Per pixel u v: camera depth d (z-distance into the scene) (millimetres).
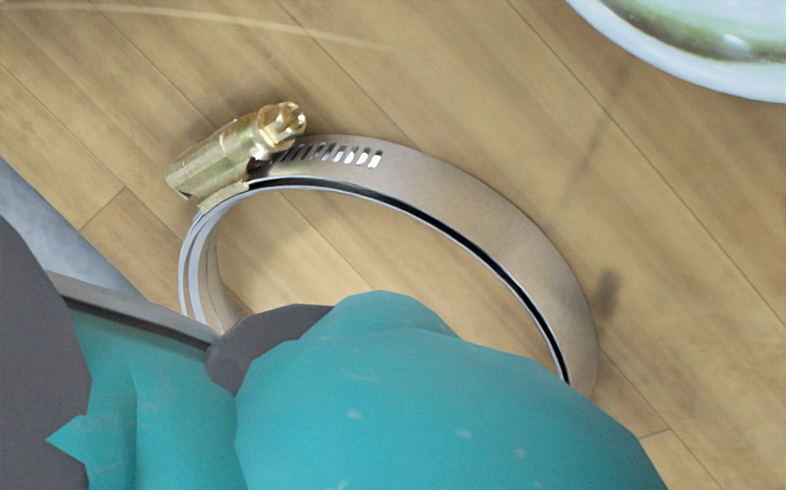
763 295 242
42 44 315
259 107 288
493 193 263
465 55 244
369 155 268
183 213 333
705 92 218
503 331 295
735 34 190
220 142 284
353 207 294
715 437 278
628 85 227
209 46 283
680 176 234
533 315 259
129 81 307
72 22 303
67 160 345
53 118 335
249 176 282
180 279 321
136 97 310
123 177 336
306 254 316
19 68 327
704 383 268
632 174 241
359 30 255
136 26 291
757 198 227
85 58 310
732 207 232
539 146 249
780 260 234
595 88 231
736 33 190
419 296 303
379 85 263
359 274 310
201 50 285
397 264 300
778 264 235
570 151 246
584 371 274
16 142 352
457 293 295
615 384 285
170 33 287
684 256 247
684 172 233
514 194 263
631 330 270
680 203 239
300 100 279
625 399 287
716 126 221
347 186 266
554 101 239
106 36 300
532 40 232
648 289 259
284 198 306
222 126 300
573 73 232
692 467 289
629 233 252
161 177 327
